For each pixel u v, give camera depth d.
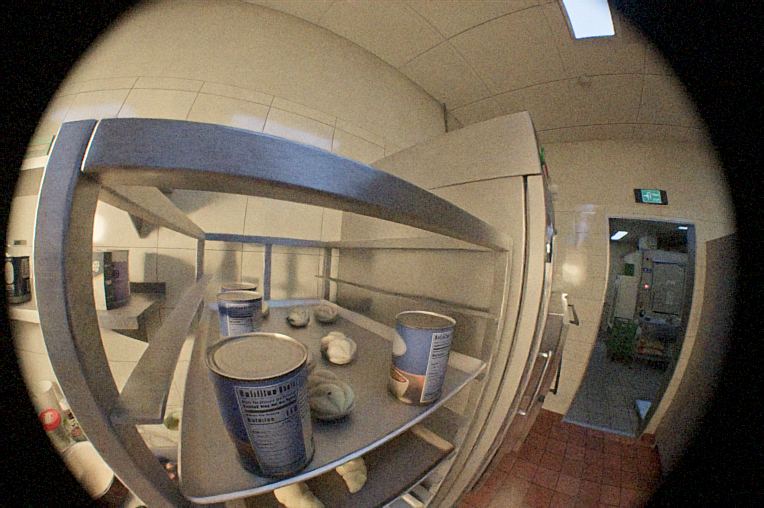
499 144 0.356
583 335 1.207
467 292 0.434
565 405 1.190
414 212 0.128
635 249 3.364
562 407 1.208
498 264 0.294
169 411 0.415
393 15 0.522
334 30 0.635
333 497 0.199
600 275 1.125
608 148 0.900
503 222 0.369
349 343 0.325
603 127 0.787
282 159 0.074
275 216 0.690
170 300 0.475
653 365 1.234
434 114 1.241
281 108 0.622
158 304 0.384
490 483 0.776
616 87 0.369
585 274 1.239
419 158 0.537
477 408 0.299
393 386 0.239
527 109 1.053
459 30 0.554
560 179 1.363
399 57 0.855
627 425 0.653
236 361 0.111
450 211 0.156
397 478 0.250
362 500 0.198
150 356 0.083
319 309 0.549
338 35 0.674
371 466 0.280
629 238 3.239
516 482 0.712
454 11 0.429
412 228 0.562
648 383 0.971
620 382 1.336
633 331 1.685
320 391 0.189
